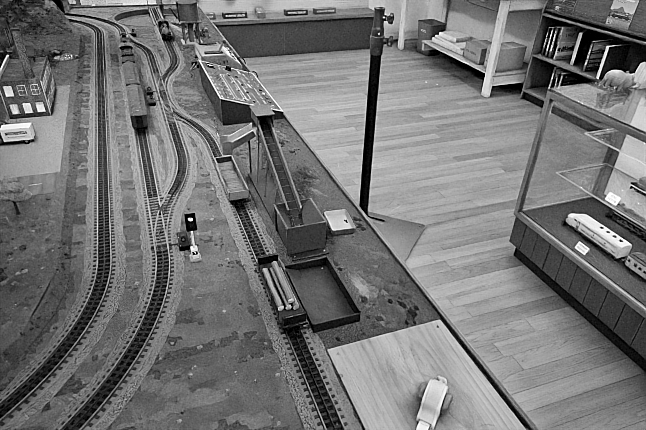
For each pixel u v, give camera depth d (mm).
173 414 1020
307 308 1258
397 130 4245
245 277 1377
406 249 2807
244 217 1598
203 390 1069
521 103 4842
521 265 2748
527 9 4650
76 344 1154
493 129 4304
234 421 1009
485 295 2535
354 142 4025
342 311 1270
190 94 2561
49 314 1240
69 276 1367
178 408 1032
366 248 1499
